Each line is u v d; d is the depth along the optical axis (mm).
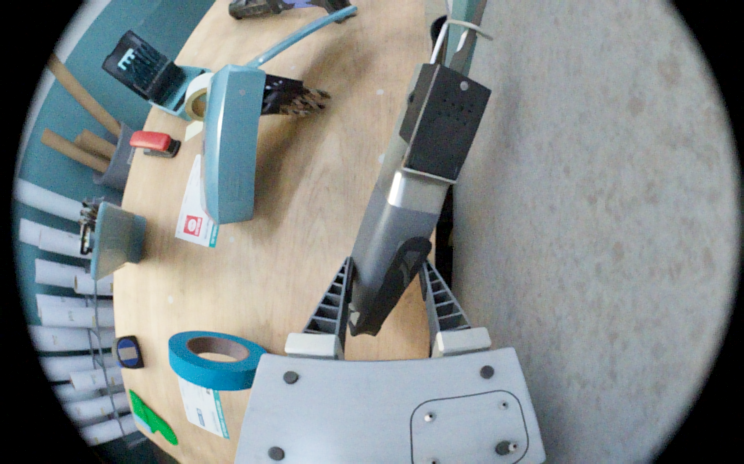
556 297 100
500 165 191
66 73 404
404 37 379
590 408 53
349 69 374
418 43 373
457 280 354
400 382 89
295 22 424
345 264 176
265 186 346
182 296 329
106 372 707
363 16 404
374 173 332
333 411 79
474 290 258
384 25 391
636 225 52
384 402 82
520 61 130
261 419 73
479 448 61
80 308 655
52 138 454
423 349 282
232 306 317
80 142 675
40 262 434
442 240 1054
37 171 435
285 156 352
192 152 381
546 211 117
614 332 55
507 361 91
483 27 190
